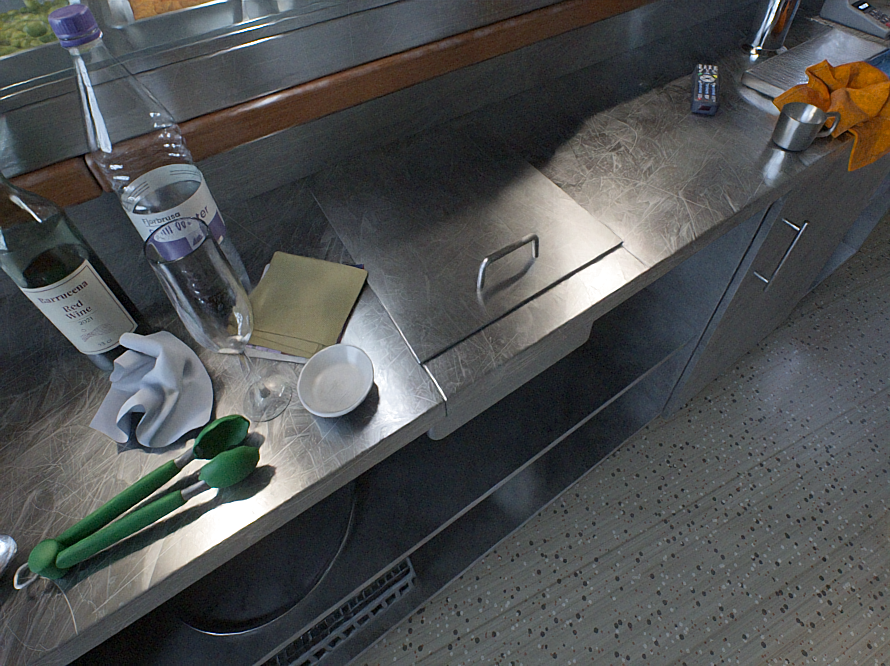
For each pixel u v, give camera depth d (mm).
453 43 690
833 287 1834
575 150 827
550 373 1083
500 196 741
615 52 1059
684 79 984
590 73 1014
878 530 1274
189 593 818
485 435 992
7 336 601
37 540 441
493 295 610
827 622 1147
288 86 602
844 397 1532
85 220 650
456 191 752
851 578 1204
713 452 1431
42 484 475
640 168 787
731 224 722
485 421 1012
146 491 448
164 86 526
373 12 609
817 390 1552
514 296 608
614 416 1378
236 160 721
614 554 1262
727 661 1107
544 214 710
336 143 800
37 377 559
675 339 1131
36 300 471
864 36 1090
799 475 1378
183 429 501
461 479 934
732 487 1363
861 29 1102
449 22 677
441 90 858
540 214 710
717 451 1433
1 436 511
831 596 1181
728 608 1174
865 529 1277
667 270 679
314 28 580
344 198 751
